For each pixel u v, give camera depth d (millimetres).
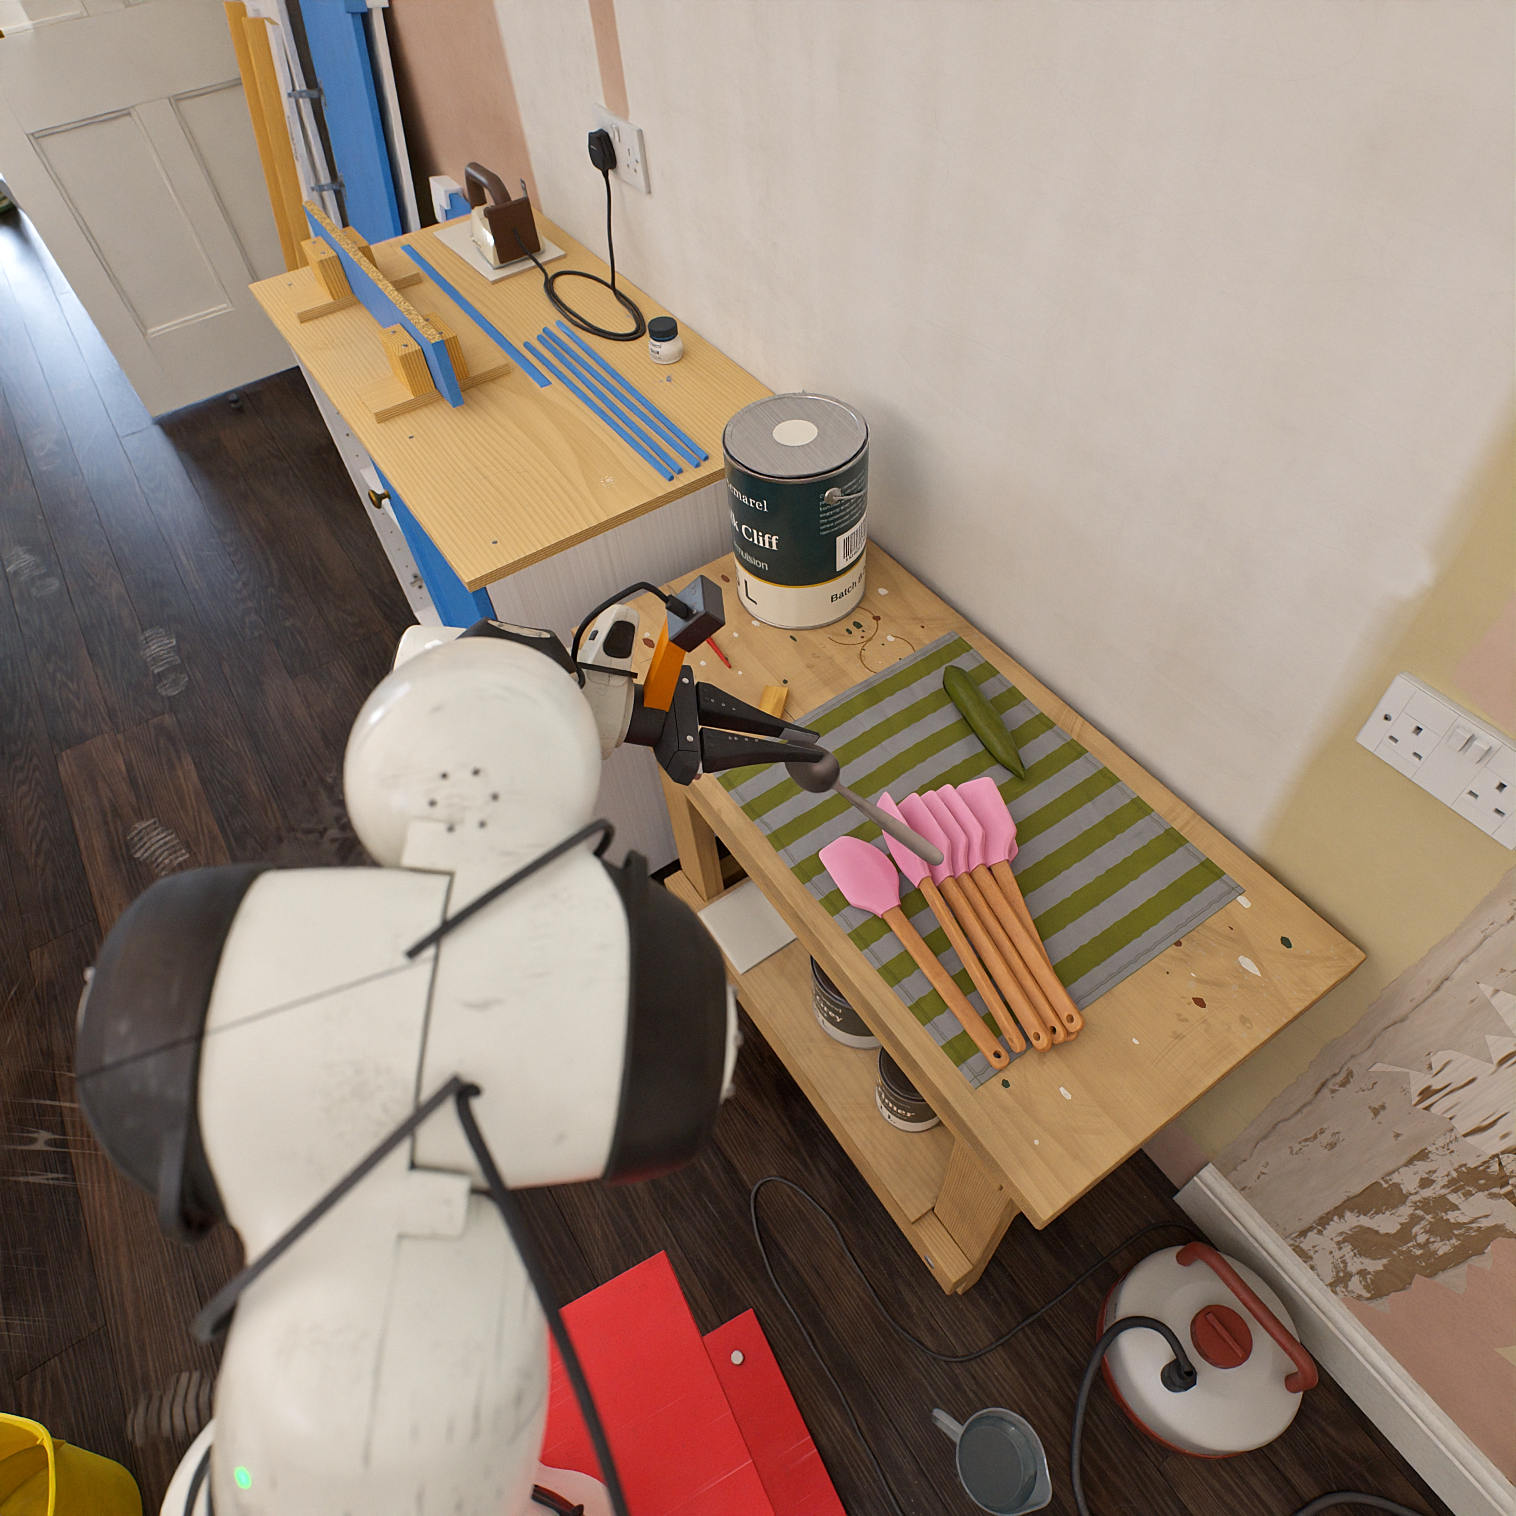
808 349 1321
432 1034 307
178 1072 290
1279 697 925
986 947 956
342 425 2001
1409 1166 1086
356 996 303
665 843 1873
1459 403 670
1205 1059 908
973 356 1055
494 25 1661
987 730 1122
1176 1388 1275
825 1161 1643
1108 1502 1346
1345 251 685
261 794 2196
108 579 2692
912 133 975
